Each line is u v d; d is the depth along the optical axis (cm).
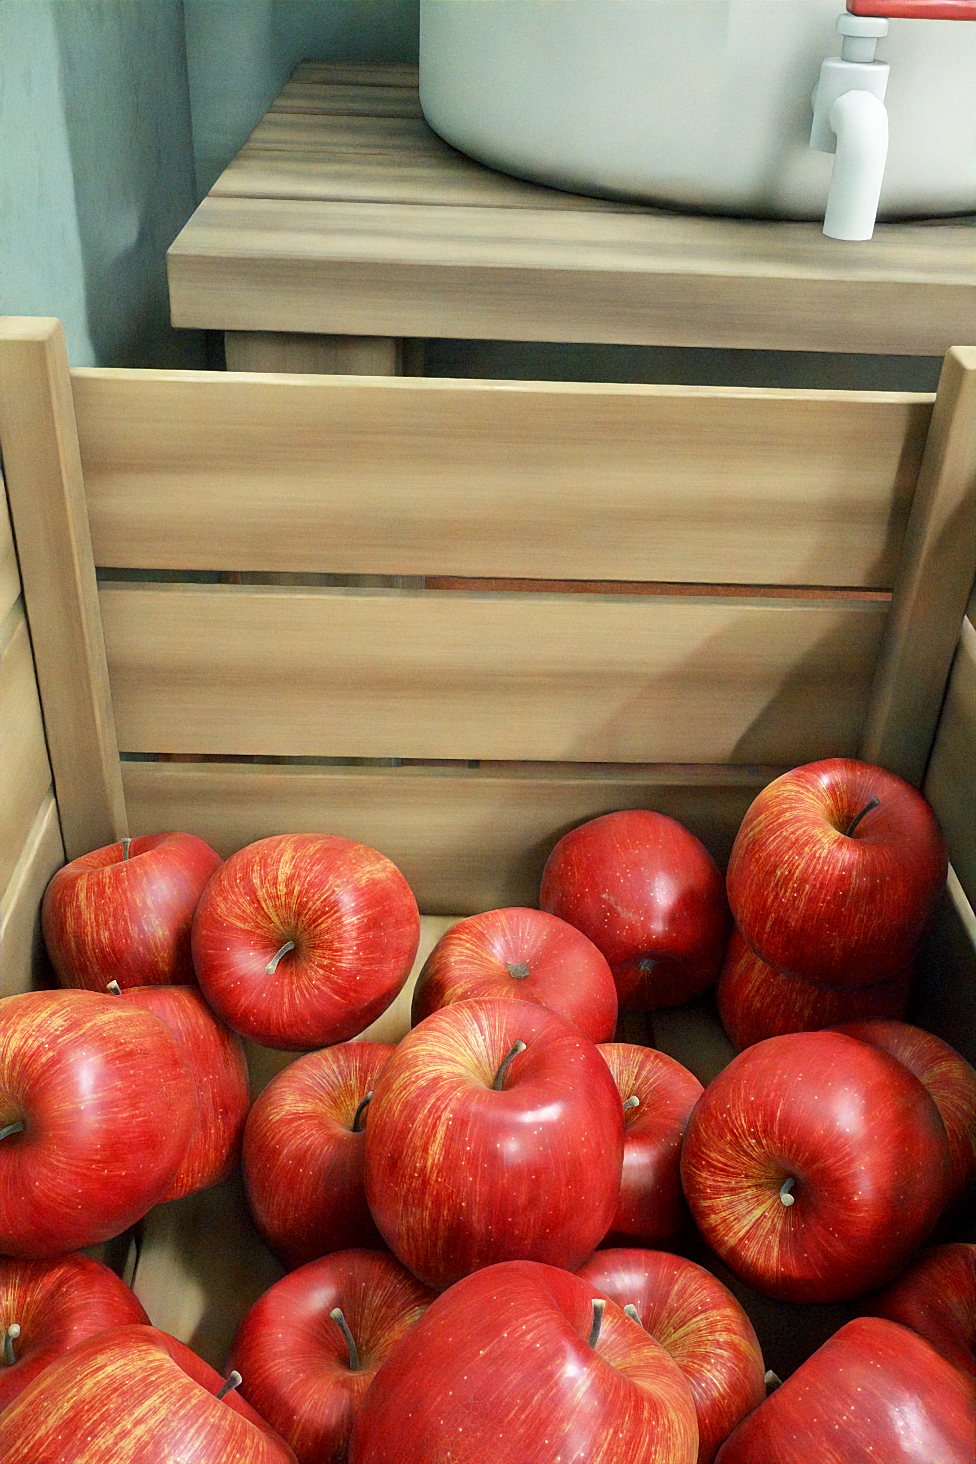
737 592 132.6
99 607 52.7
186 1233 47.7
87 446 49.4
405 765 119.8
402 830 59.0
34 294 72.3
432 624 53.6
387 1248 43.4
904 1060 47.4
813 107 65.1
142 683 54.8
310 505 50.8
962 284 62.1
